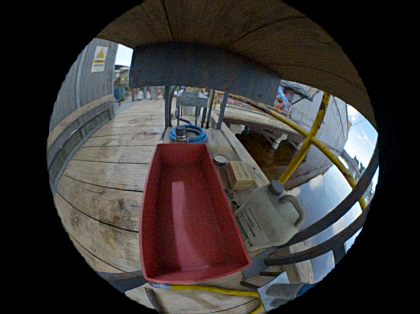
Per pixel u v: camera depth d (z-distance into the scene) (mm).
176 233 287
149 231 206
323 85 128
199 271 160
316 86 170
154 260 148
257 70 265
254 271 284
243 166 563
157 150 450
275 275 171
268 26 51
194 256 229
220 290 174
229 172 568
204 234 307
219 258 233
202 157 582
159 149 477
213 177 399
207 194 460
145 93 3782
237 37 124
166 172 514
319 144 305
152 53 165
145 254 124
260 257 245
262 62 235
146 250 139
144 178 716
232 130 3215
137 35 71
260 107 719
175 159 543
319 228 135
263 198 233
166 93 770
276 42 90
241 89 307
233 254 212
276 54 141
